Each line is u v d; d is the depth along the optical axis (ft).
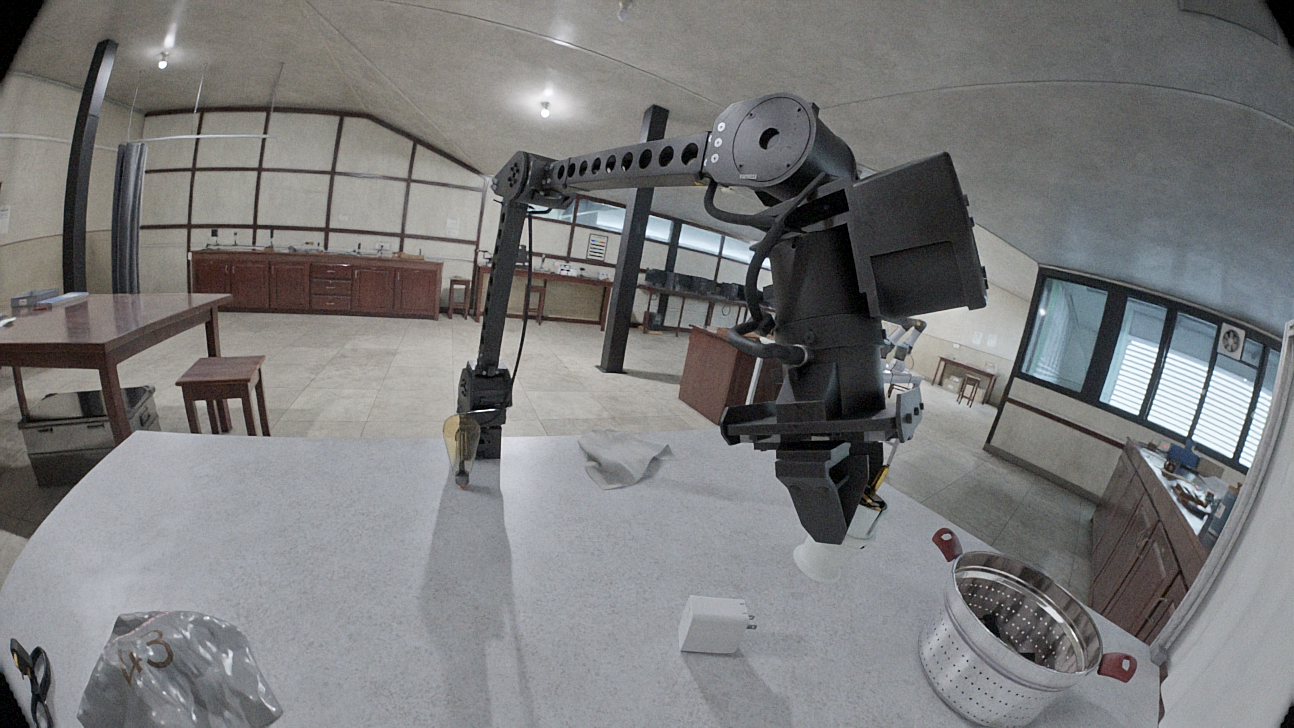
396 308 15.732
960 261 0.434
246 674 0.654
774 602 1.625
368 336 12.516
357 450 2.072
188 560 0.889
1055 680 0.735
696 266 25.715
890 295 0.536
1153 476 3.484
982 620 1.444
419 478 2.001
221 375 3.189
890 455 9.779
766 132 0.651
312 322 12.804
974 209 10.392
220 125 9.942
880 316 0.538
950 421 16.580
